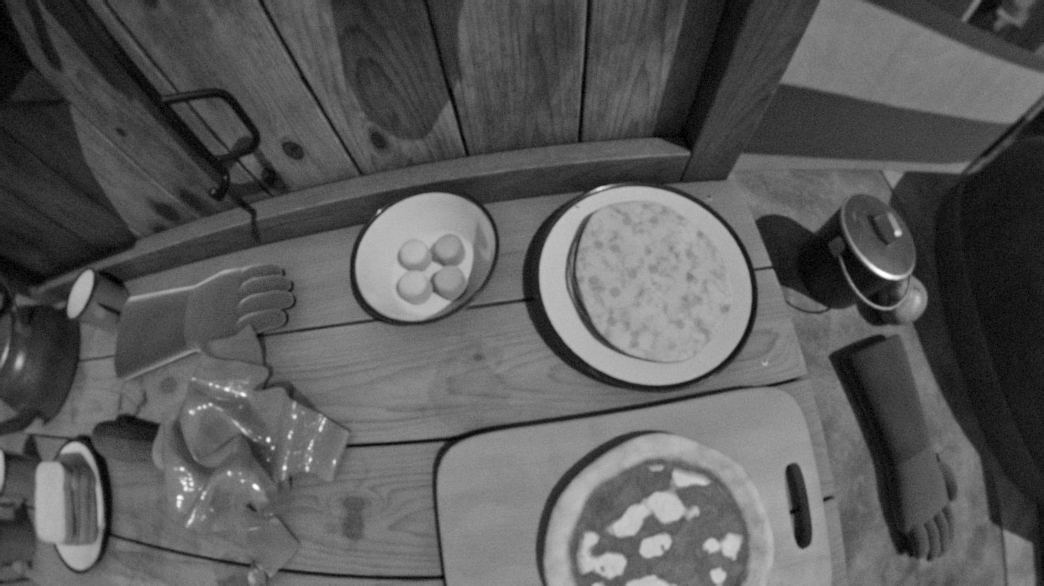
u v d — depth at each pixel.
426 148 0.385
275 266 0.384
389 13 0.240
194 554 0.295
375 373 0.366
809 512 0.284
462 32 0.268
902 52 0.396
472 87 0.322
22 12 0.100
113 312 0.378
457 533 0.293
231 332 0.352
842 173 0.551
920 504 0.317
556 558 0.272
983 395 0.363
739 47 0.268
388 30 0.253
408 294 0.365
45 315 0.333
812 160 0.672
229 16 0.199
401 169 0.401
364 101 0.313
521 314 0.385
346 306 0.395
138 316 0.362
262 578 0.281
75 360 0.368
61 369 0.340
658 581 0.265
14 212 0.250
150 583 0.265
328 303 0.397
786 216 0.516
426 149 0.386
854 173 0.552
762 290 0.387
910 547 0.325
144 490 0.310
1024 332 0.297
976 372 0.377
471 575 0.279
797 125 0.583
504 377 0.362
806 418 0.333
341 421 0.348
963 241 0.426
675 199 0.414
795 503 0.302
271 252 0.427
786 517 0.283
